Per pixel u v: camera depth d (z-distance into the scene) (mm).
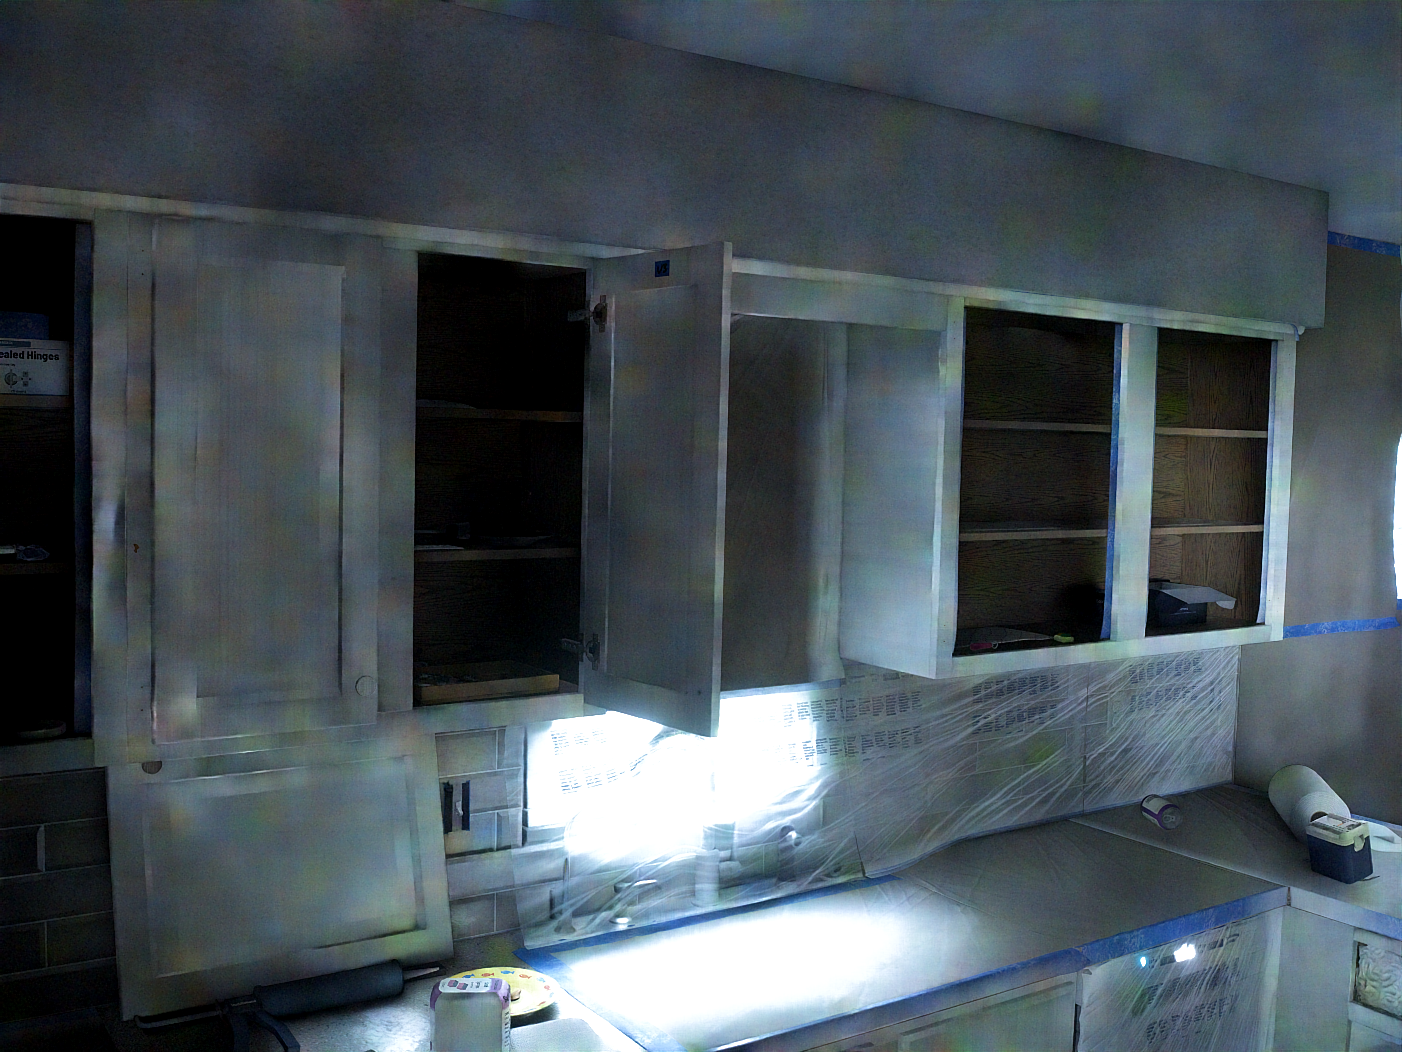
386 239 2045
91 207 1812
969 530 2876
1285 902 2895
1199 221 3070
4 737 1849
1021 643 2977
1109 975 2594
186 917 2155
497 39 2097
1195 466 3585
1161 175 2987
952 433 2715
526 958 2428
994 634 3098
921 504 2758
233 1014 2080
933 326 2669
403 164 2027
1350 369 4026
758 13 2071
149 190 1829
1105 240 2897
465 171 2082
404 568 2094
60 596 2101
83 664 1861
